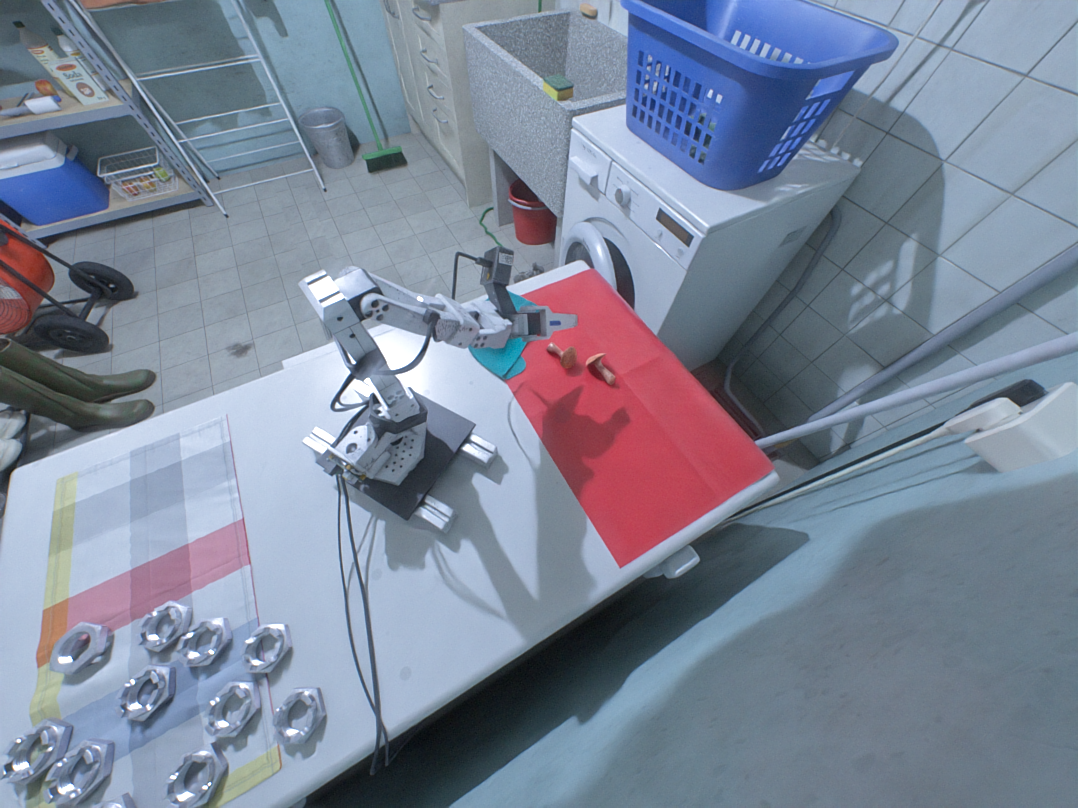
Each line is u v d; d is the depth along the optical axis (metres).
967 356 0.923
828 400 1.299
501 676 1.078
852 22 0.741
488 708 0.773
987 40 0.704
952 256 0.872
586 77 1.608
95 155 2.026
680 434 0.542
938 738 0.166
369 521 0.473
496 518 0.478
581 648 0.795
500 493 0.494
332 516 0.476
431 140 2.327
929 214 0.876
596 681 0.526
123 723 0.369
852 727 0.198
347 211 2.193
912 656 0.221
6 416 1.248
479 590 0.436
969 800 0.137
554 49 1.615
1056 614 0.190
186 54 1.907
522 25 1.493
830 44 0.780
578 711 0.457
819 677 0.252
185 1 1.779
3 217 1.822
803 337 1.282
